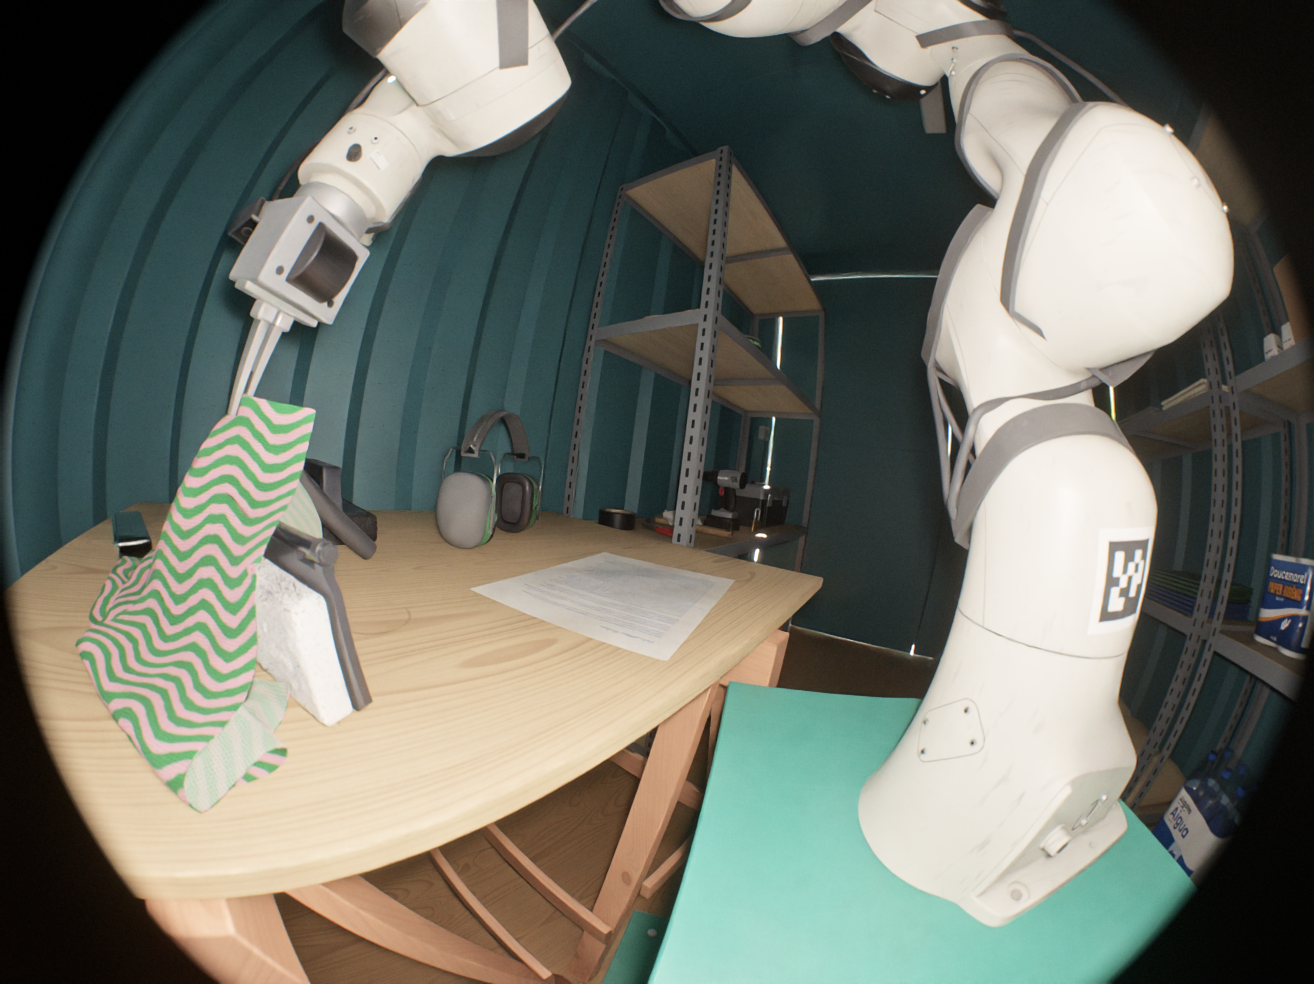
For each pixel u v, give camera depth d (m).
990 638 0.119
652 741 0.883
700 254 1.477
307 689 0.106
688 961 0.067
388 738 0.121
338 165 0.112
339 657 0.127
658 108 1.123
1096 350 0.089
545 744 0.153
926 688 1.377
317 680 0.108
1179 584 0.321
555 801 0.728
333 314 0.176
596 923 0.276
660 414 1.464
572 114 0.872
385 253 0.576
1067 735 0.073
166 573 0.084
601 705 0.196
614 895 0.301
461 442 0.854
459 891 0.272
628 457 1.398
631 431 1.393
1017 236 0.092
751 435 2.298
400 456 0.732
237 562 0.111
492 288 0.848
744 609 0.401
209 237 0.240
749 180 0.942
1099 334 0.080
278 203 0.105
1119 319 0.064
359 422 0.644
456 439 0.820
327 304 0.167
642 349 1.215
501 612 0.304
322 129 0.324
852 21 0.123
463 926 0.296
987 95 0.086
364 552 0.333
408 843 0.075
